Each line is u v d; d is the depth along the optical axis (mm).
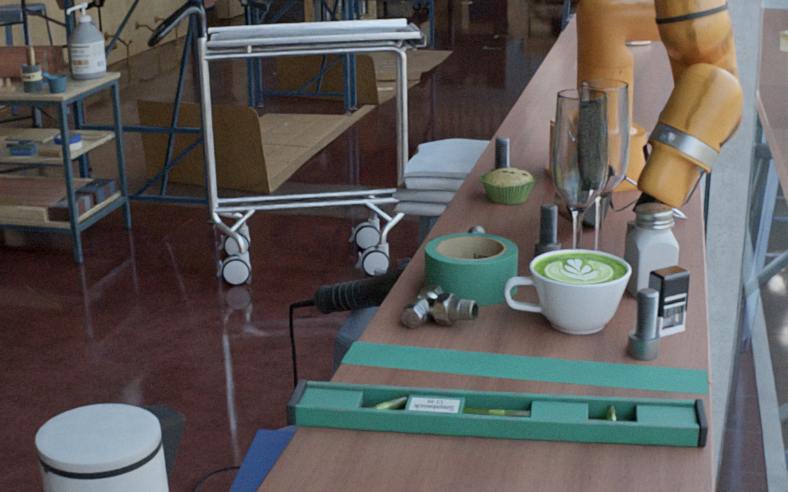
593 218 1339
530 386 959
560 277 1051
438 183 2354
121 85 7815
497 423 869
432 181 2357
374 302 1861
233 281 4048
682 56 1182
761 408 2760
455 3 11731
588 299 1027
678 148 1138
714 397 2030
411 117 6580
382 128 6329
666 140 1145
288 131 6292
